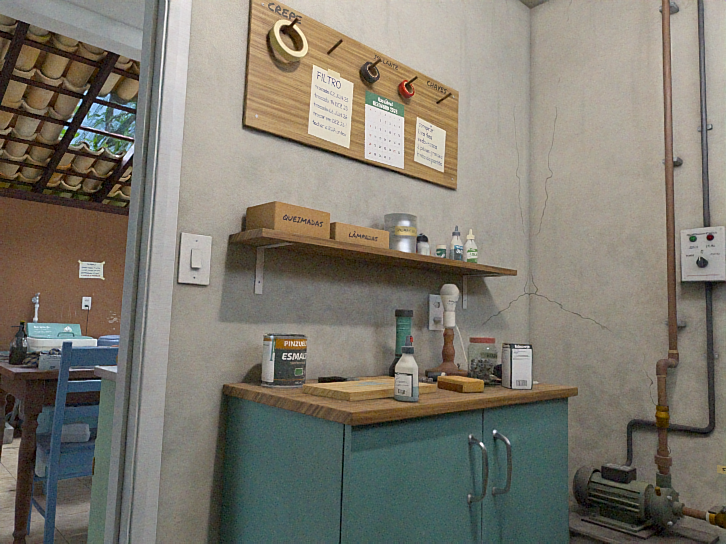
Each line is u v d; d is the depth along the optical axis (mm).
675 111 1881
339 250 1400
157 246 1191
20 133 4378
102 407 1569
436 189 1869
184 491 1221
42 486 3067
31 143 4458
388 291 1688
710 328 1724
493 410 1259
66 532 2524
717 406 1711
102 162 4947
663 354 1840
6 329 4745
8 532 2501
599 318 2012
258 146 1396
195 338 1256
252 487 1184
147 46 1272
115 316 5361
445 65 1936
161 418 1176
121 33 3174
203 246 1272
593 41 2128
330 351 1522
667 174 1819
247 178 1370
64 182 5184
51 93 4007
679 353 1804
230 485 1253
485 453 1162
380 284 1666
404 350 1101
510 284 2148
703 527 1710
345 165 1593
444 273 1876
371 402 1068
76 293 5135
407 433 1063
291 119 1451
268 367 1250
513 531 1290
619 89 2034
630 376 1913
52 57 3682
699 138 1818
